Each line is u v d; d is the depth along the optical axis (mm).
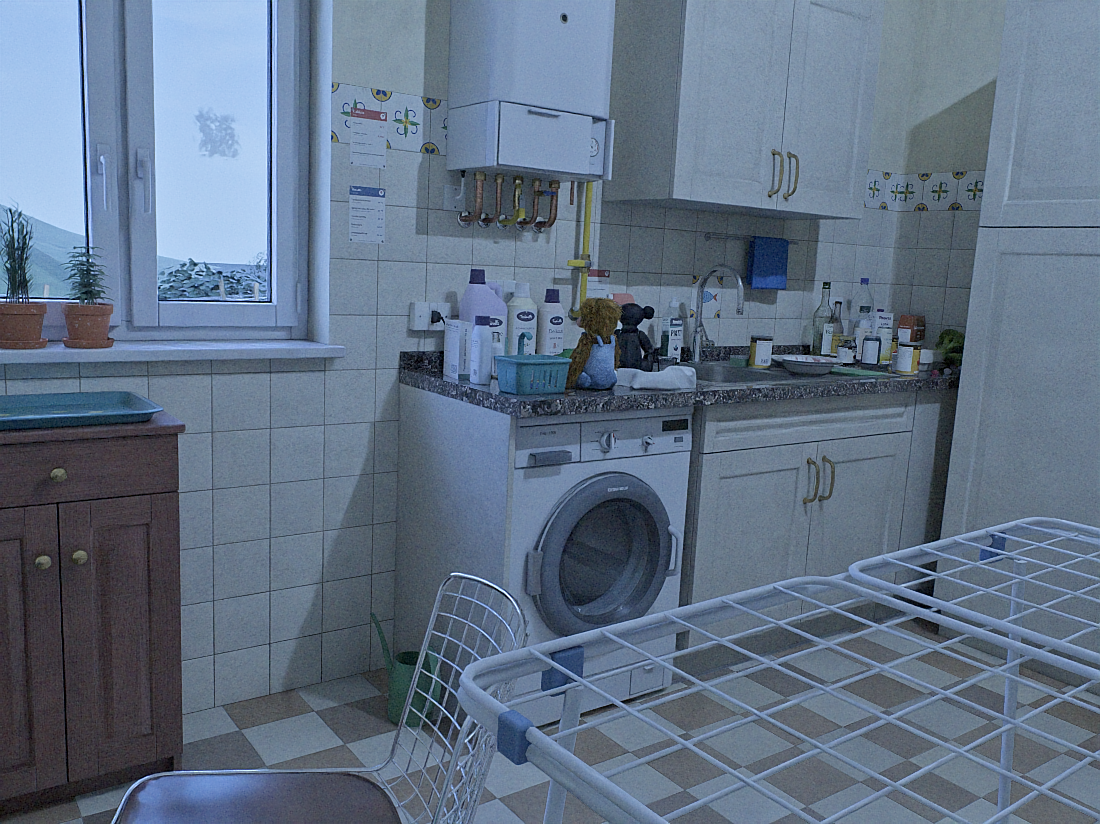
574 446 2352
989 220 2967
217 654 2473
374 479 2659
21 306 2049
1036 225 2849
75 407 2097
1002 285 2949
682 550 2522
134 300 2322
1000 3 3483
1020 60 2860
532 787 2191
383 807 1298
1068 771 657
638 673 2629
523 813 2086
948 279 3710
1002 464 2978
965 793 2261
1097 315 2722
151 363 2255
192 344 2344
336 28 2388
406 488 2653
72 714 1970
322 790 1300
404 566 2691
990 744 2507
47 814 1995
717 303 3349
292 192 2509
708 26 2687
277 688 2588
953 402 3298
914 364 3169
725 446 2643
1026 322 2891
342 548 2635
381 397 2629
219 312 2448
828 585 1012
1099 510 2749
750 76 2810
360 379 2583
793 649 3074
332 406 2548
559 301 2816
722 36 2719
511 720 660
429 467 2534
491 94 2422
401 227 2581
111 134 2232
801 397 2741
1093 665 2847
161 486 2001
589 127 2583
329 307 2496
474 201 2704
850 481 3019
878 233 3827
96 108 2204
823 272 3664
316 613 2621
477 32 2454
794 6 2870
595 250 2989
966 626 894
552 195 2762
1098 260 2716
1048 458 2860
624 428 2445
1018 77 2868
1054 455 2844
